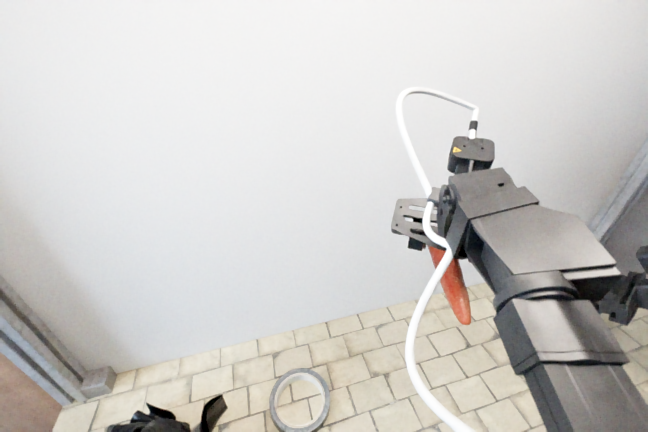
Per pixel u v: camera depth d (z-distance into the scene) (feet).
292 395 1.806
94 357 1.762
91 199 1.253
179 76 1.099
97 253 1.398
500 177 0.757
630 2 1.476
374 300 2.277
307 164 1.457
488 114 1.607
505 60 1.454
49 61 0.972
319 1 1.095
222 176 1.365
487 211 0.685
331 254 1.858
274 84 1.210
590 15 1.452
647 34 1.617
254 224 1.564
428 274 2.292
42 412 2.601
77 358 1.728
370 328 2.207
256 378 1.888
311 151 1.424
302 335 2.150
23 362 1.468
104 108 1.087
